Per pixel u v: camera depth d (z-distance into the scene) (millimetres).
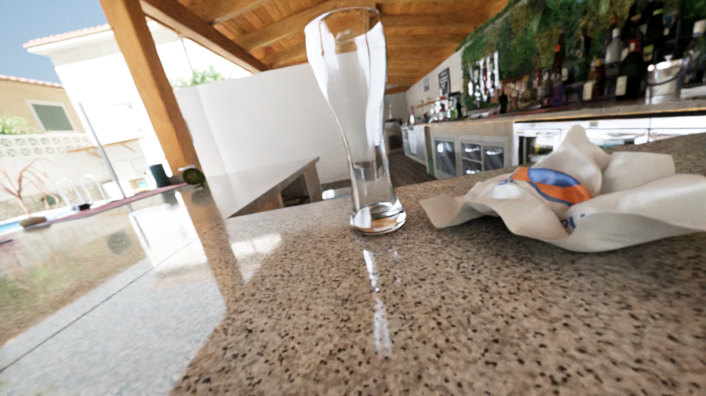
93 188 8923
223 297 210
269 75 1791
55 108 11740
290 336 154
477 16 3599
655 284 140
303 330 157
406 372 118
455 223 244
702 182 149
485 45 3359
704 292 130
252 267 254
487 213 215
